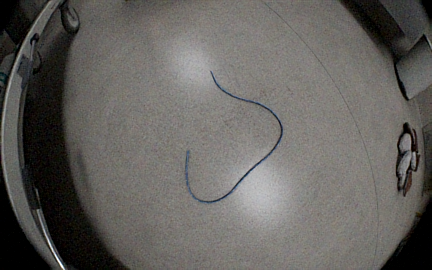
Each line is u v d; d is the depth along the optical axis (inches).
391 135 14.92
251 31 19.57
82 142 14.29
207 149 14.73
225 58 17.95
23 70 4.78
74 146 14.02
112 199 12.48
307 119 15.79
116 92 16.46
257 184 13.70
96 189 12.62
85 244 9.06
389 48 23.83
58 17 27.30
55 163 12.79
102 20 21.57
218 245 11.49
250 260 10.69
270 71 17.54
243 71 17.43
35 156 12.29
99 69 17.61
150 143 14.75
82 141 14.33
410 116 16.29
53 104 15.79
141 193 13.05
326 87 17.18
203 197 13.25
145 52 18.28
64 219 9.79
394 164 13.05
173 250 11.02
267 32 19.65
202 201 12.96
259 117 15.79
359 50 20.47
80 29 21.48
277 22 20.55
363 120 15.82
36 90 16.77
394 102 17.19
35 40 5.82
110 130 14.99
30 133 13.53
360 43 21.34
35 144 13.06
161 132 15.13
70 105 15.81
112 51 18.57
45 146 13.35
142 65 17.62
